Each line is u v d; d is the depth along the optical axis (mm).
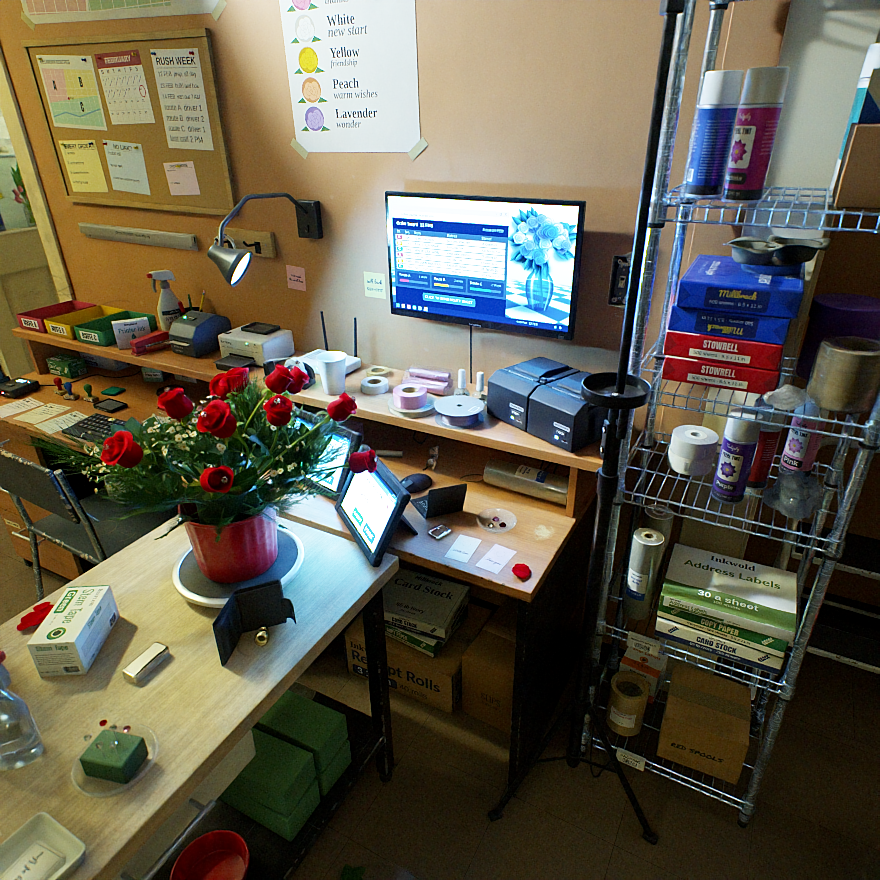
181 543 1537
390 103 1702
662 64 973
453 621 2009
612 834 1673
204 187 2111
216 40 1874
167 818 979
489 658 1890
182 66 1952
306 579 1414
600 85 1452
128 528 2125
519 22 1478
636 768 1766
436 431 1666
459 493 1597
